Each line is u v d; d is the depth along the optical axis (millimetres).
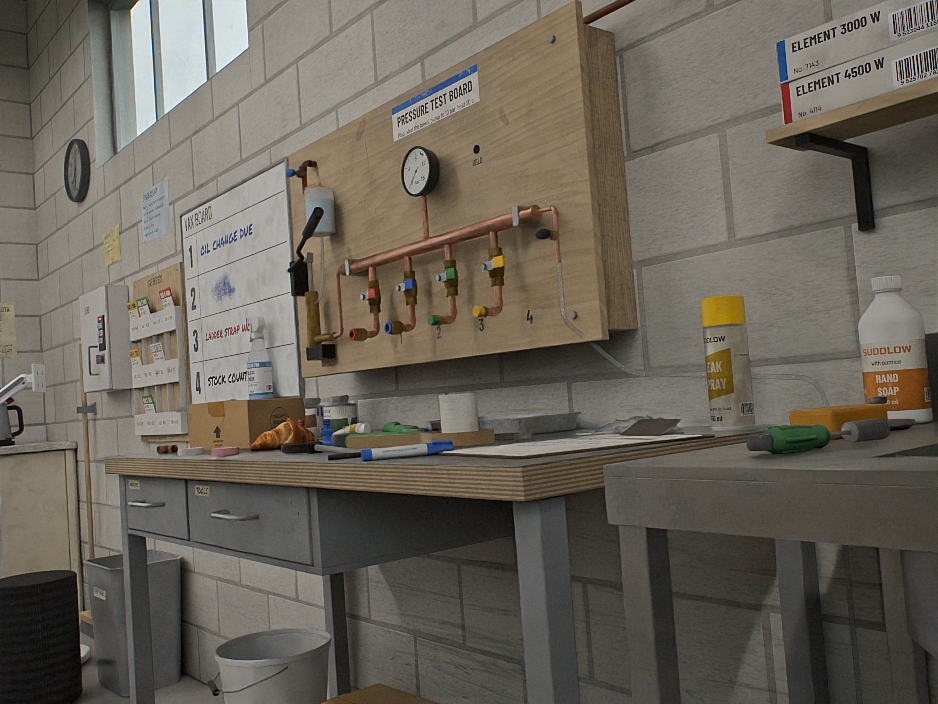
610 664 1690
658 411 1588
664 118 1561
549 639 975
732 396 1322
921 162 1223
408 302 1866
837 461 762
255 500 1524
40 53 4757
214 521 1661
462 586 2036
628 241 1620
